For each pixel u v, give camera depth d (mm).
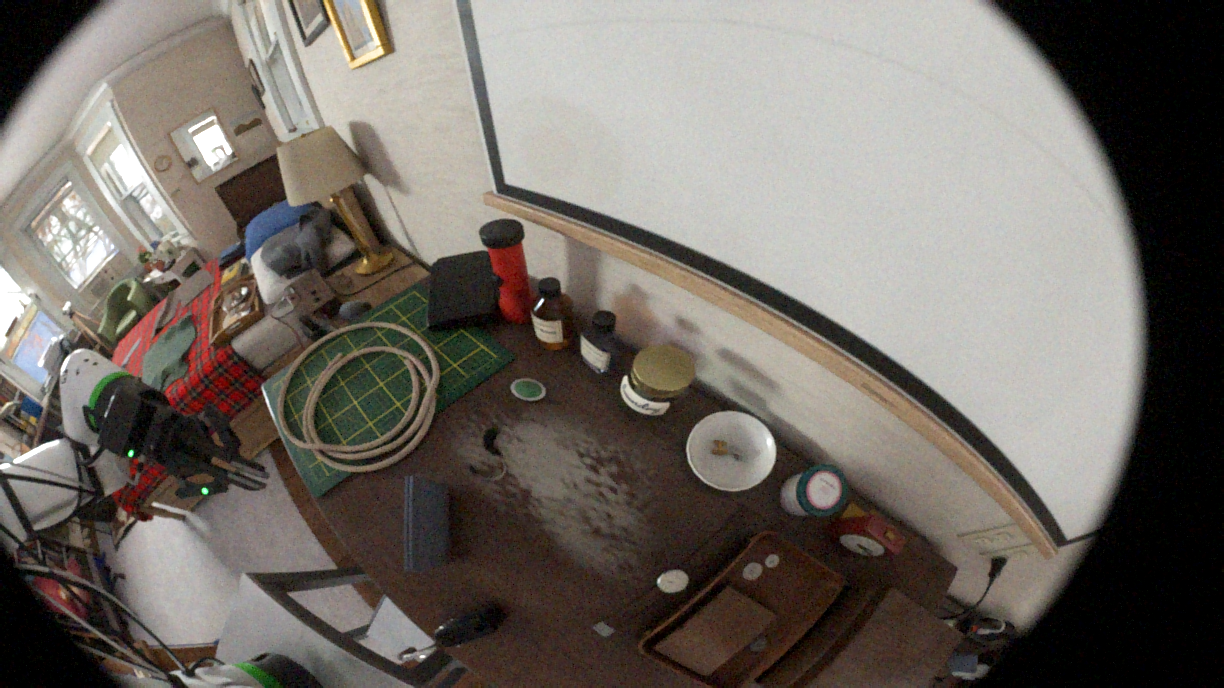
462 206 541
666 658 175
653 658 171
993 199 55
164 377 812
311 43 394
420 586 261
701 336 363
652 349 340
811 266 193
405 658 137
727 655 160
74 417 110
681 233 264
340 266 1132
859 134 103
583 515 315
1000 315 81
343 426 399
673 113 180
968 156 55
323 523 985
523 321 492
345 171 636
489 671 184
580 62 185
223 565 752
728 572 244
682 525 294
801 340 234
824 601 176
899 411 181
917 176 91
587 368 440
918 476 199
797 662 115
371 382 445
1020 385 73
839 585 181
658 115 189
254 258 1132
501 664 192
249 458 1135
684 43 127
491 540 301
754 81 123
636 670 176
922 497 199
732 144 171
